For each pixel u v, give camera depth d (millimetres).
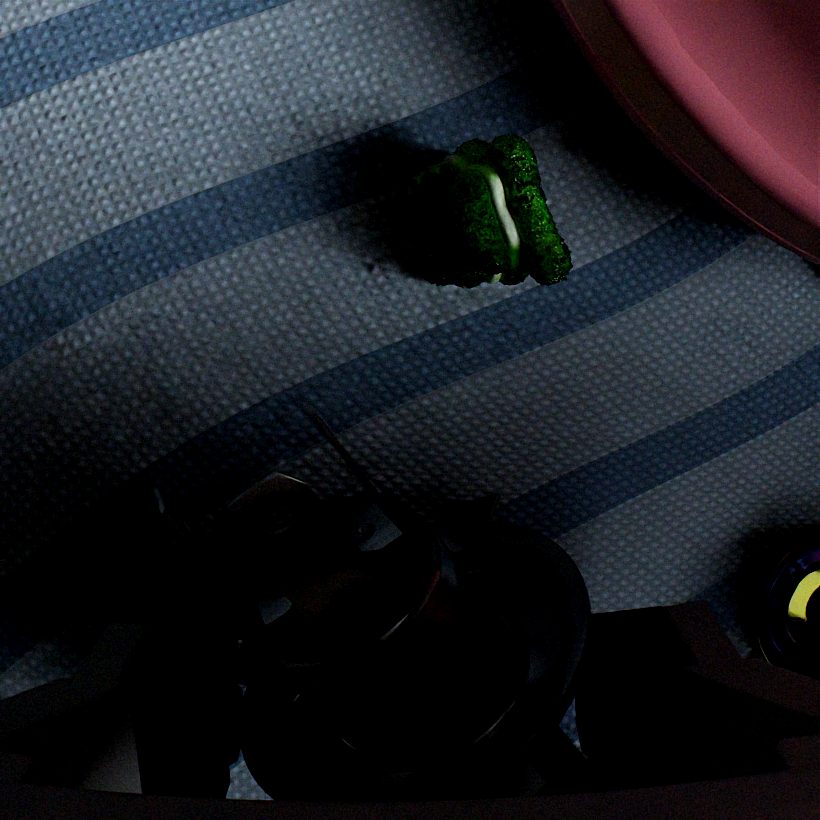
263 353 125
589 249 130
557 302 129
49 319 125
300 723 102
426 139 132
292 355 125
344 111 133
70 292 126
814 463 126
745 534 123
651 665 85
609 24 103
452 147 132
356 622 85
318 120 132
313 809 57
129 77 132
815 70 88
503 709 89
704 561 122
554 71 135
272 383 125
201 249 128
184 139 131
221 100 132
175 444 122
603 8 102
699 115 97
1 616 115
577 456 124
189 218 128
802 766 61
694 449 125
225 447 122
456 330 127
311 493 86
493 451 124
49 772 82
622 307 129
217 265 127
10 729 80
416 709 87
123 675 93
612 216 132
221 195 129
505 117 134
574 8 108
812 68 88
